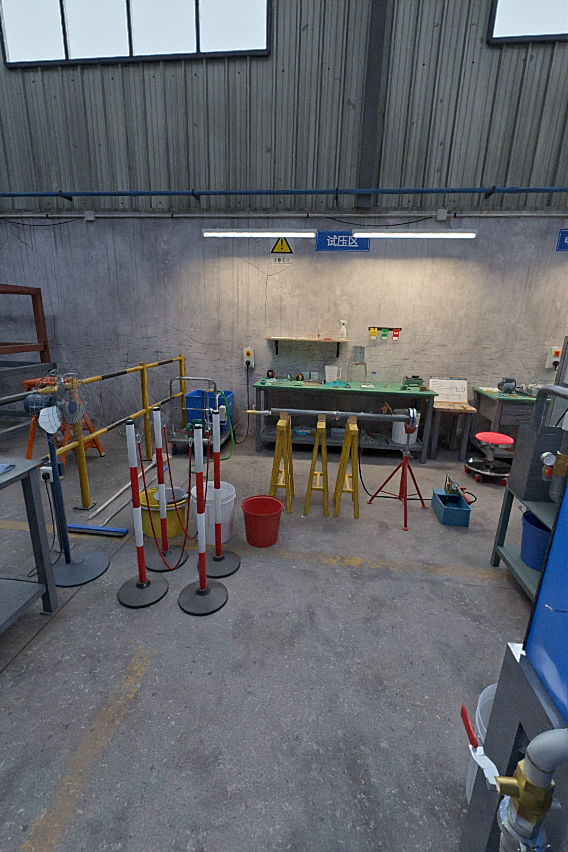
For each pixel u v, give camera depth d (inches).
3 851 42.43
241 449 176.18
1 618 65.77
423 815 46.61
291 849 43.27
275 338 173.73
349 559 96.62
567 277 161.45
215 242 175.12
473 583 88.97
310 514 118.61
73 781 48.98
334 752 53.16
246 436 190.49
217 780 49.53
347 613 78.65
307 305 177.53
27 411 78.24
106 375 124.42
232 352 187.84
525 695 26.86
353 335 178.57
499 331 170.34
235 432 193.24
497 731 30.46
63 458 137.52
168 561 91.64
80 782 48.89
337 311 176.59
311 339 171.87
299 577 89.27
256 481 141.71
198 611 76.92
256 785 49.12
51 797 47.29
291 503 125.40
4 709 57.62
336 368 175.40
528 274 162.95
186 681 62.91
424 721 57.67
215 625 74.57
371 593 84.68
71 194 171.33
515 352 171.85
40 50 164.85
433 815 46.64
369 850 43.37
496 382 176.29
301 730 55.89
